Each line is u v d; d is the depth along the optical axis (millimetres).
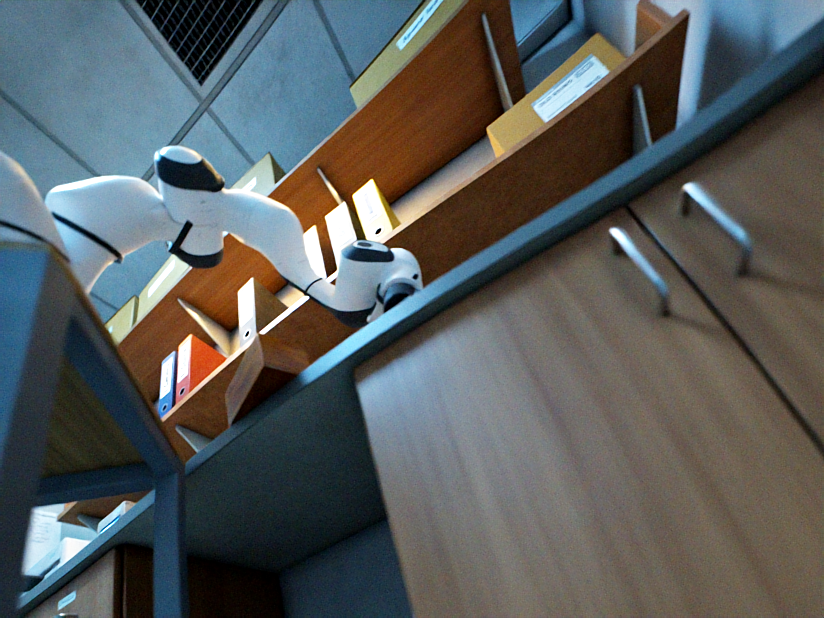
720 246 397
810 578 304
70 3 1338
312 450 756
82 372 439
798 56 389
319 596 1149
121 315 1738
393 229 997
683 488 364
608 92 790
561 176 920
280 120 1691
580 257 471
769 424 342
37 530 1604
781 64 395
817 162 374
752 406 351
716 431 361
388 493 512
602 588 377
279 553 1110
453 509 467
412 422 522
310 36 1508
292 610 1183
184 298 1543
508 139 914
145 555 869
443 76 1159
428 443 503
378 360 578
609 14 1101
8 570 253
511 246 497
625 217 456
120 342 1615
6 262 342
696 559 346
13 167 536
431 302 537
